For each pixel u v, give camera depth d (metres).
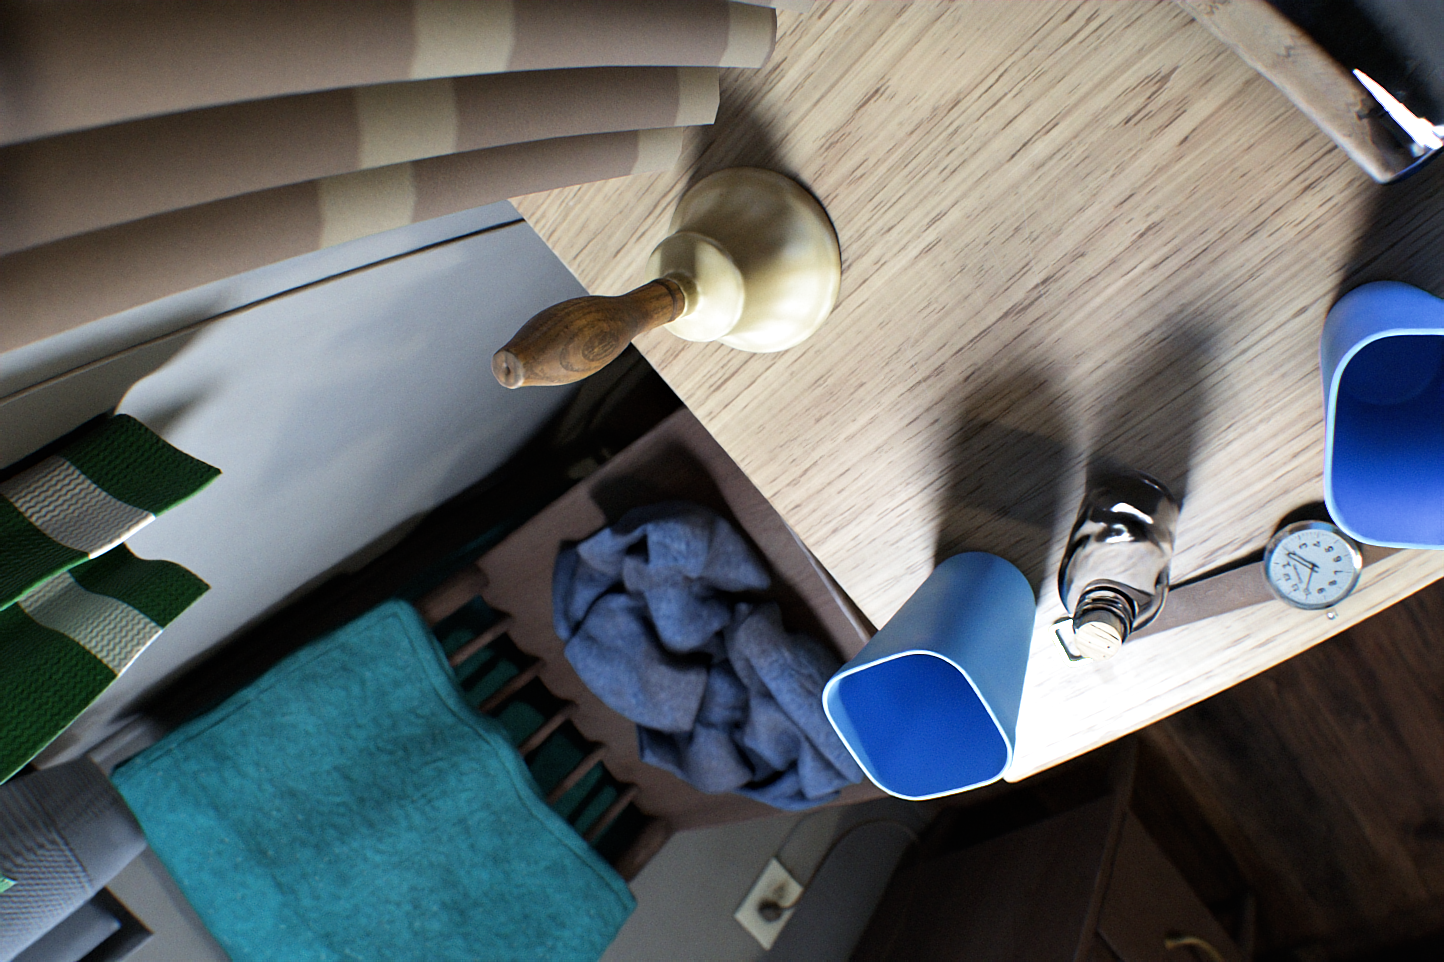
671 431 0.791
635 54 0.214
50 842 0.477
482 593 1.013
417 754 0.863
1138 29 0.281
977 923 1.040
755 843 1.213
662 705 0.832
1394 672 0.970
